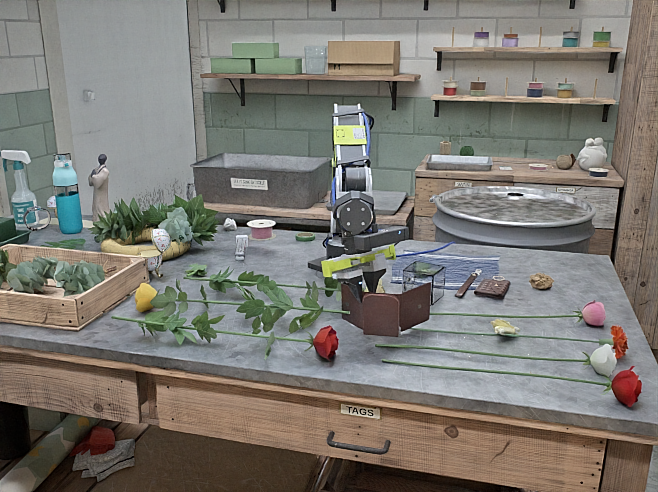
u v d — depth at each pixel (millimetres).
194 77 3763
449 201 2744
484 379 1193
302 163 3676
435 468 1217
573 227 2379
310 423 1261
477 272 1720
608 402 1118
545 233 2345
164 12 5307
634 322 1433
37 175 4006
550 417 1102
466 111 3430
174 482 1921
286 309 1397
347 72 3273
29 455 1937
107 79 4626
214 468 1982
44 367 1399
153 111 5266
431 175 3075
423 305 1380
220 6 3564
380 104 3537
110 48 4631
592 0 3121
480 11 3265
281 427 1282
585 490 1149
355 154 1367
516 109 3361
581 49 3059
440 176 3065
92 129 4504
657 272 2941
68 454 2086
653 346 3047
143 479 1933
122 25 4751
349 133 1420
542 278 1612
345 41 3224
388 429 1218
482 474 1194
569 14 3165
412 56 3419
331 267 1281
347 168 1314
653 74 2707
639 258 2944
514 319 1448
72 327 1388
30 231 1997
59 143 4169
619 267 2979
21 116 3835
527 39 3248
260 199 3371
